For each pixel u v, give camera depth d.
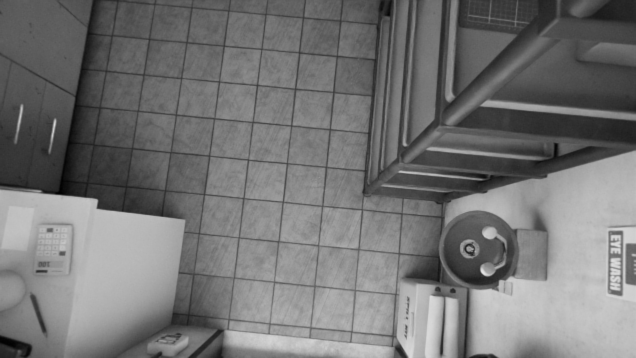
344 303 2.044
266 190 2.115
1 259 1.187
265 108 2.169
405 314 1.854
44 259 1.169
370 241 2.081
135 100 2.177
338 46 2.211
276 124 2.159
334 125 2.156
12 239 1.193
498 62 0.518
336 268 2.066
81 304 1.229
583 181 1.000
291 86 2.182
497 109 0.762
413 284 1.772
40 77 1.831
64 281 1.178
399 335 1.946
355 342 2.020
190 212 2.103
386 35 2.072
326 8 2.235
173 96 2.179
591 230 0.953
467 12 0.777
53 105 1.913
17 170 1.729
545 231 1.131
